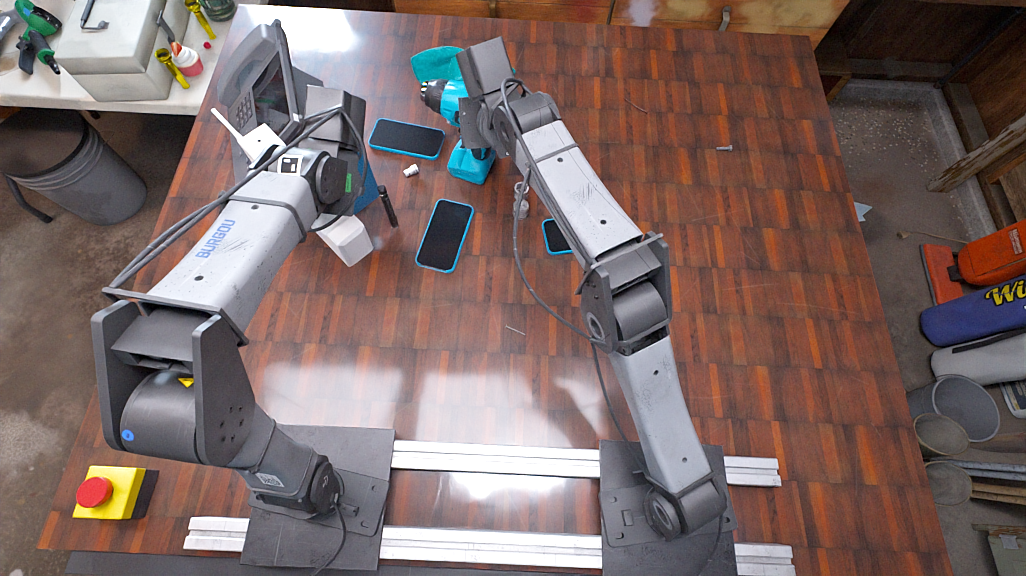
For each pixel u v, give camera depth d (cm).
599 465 75.1
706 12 137.2
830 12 135.8
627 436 80.1
